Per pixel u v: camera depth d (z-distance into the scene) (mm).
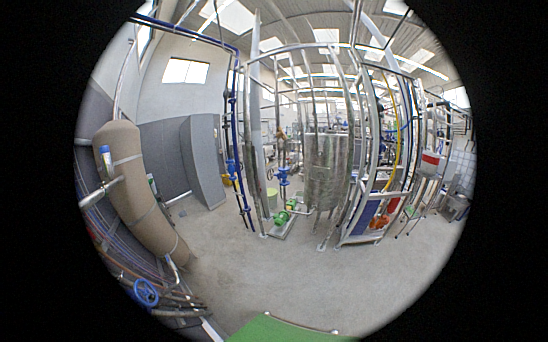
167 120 1585
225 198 2406
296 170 4316
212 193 2052
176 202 1854
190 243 864
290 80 8184
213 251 907
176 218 1304
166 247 247
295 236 1367
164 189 1561
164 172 1633
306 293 293
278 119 949
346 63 3514
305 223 1637
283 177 1045
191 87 2001
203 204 2124
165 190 1590
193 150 1638
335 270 515
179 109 1883
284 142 976
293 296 280
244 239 1315
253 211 2090
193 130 1587
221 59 2543
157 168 1405
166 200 1550
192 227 1271
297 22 1211
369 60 1970
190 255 618
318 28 1338
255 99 1392
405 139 515
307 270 665
